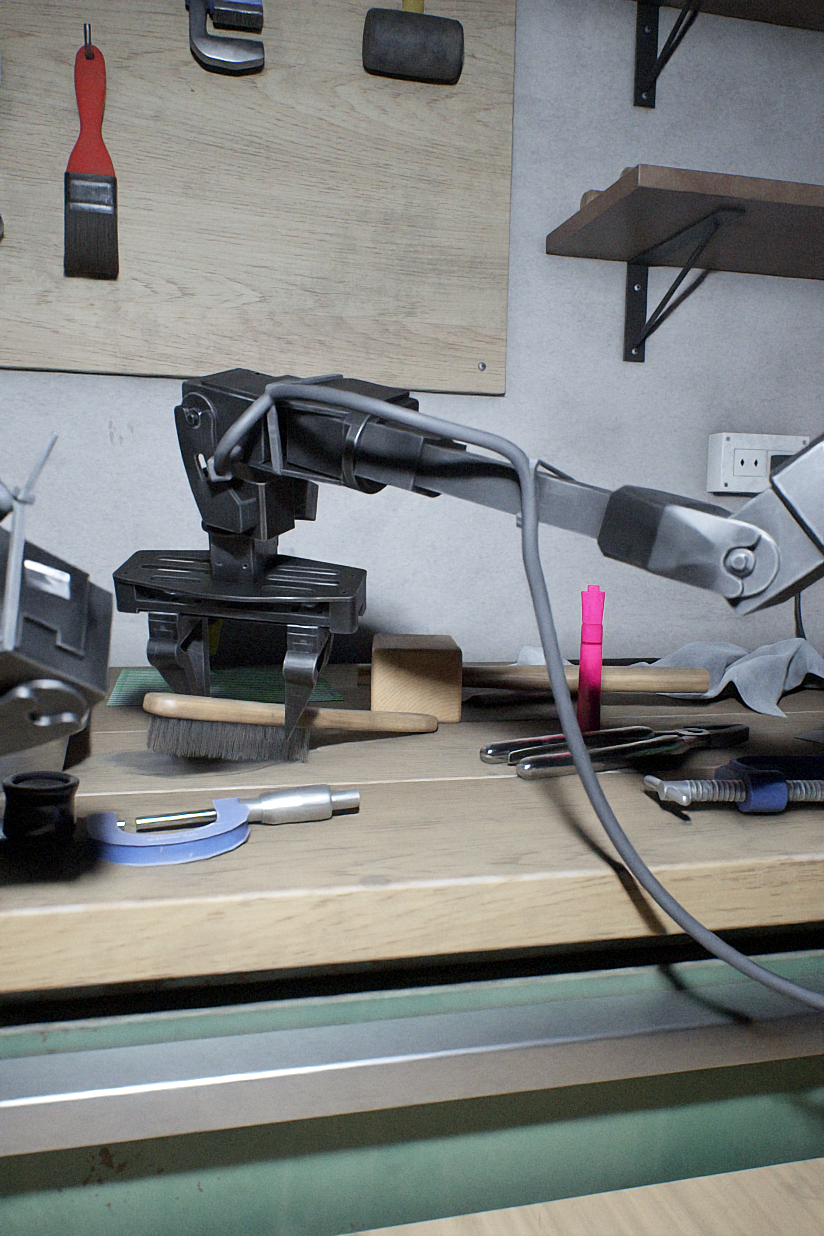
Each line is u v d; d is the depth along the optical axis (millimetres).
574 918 459
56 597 319
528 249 1143
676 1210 479
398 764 656
